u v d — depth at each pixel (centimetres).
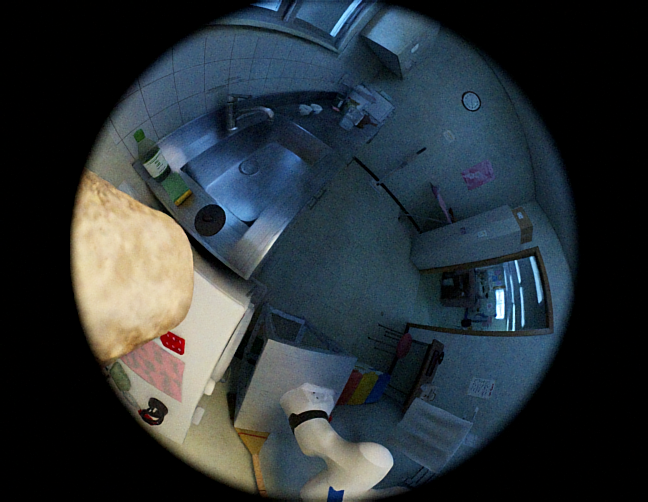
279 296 106.8
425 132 107.3
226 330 18.8
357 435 33.5
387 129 131.6
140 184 15.6
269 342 33.5
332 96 73.6
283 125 51.8
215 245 28.1
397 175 183.5
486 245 98.8
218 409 22.4
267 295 102.5
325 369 38.5
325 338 65.1
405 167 153.9
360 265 152.8
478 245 107.8
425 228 233.4
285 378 31.9
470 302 192.5
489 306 355.5
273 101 41.9
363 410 64.0
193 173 30.6
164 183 19.3
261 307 97.9
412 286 197.9
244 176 50.7
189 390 9.9
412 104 86.3
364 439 29.8
